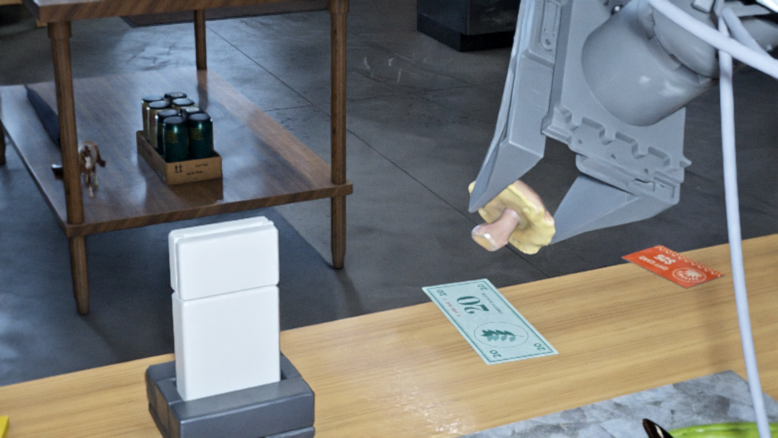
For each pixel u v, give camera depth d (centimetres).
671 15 40.7
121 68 529.4
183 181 337.6
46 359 299.3
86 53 550.3
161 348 305.1
